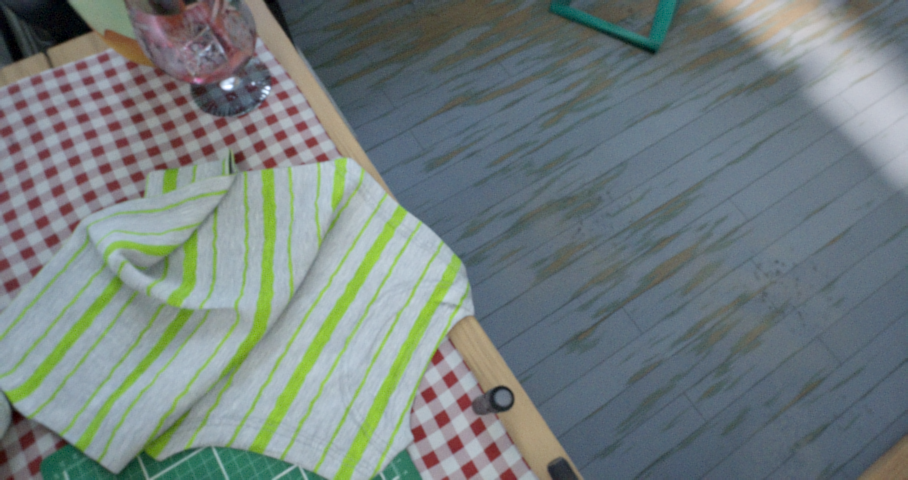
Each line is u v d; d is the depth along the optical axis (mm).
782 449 1091
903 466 1030
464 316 404
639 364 1145
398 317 401
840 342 1180
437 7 1498
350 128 1024
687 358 1154
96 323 390
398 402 377
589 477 1057
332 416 369
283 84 477
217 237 417
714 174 1330
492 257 1224
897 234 1286
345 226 426
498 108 1379
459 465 365
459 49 1446
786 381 1143
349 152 456
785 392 1134
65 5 620
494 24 1483
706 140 1367
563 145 1344
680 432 1095
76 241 411
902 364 1167
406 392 381
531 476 364
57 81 469
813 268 1245
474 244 1234
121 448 347
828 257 1257
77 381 374
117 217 402
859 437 1105
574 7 1518
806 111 1413
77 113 458
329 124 466
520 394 386
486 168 1311
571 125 1368
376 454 361
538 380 1124
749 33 1507
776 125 1393
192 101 468
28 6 625
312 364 382
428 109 1369
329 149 454
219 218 425
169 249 400
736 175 1331
